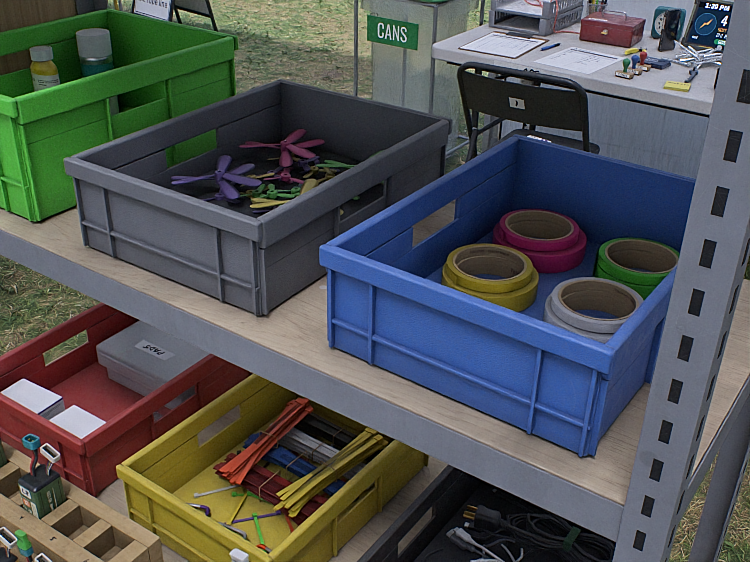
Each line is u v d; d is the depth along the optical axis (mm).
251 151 1289
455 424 799
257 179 1123
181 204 933
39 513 1039
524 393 770
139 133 1099
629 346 726
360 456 1397
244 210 1108
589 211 1090
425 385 840
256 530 1316
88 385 1622
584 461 758
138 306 1009
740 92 527
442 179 987
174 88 1265
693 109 2727
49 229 1126
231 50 1326
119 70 1165
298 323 942
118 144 1073
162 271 1015
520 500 1310
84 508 1057
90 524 1065
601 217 1084
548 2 3272
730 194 556
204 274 973
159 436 1472
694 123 3593
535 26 3457
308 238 978
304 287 1002
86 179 1012
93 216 1049
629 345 725
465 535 1245
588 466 752
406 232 948
